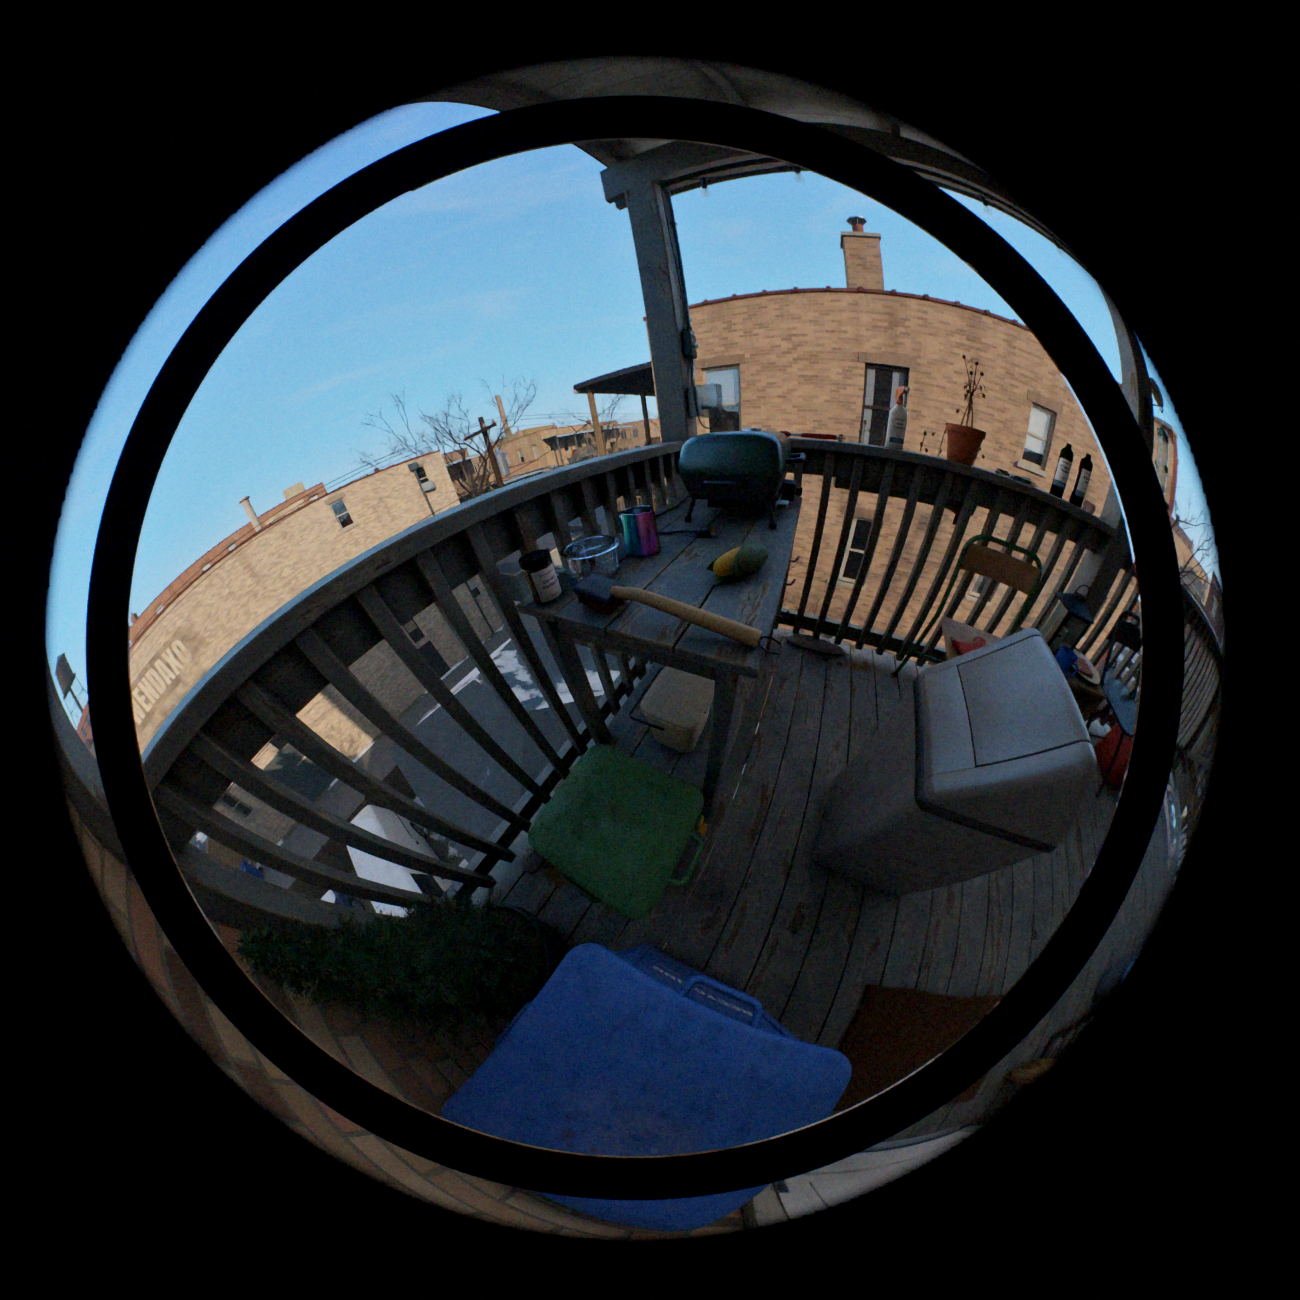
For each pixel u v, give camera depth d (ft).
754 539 2.254
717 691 1.504
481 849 2.275
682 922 2.238
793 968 1.669
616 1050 0.580
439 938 1.066
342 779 1.176
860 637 4.196
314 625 1.040
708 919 2.220
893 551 3.139
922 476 2.350
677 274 2.154
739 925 2.116
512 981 1.210
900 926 1.600
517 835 2.889
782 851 2.589
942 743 1.168
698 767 2.810
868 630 4.033
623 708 3.557
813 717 3.798
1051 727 0.599
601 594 1.584
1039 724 0.670
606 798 2.082
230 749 0.642
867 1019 1.023
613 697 3.859
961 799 0.910
